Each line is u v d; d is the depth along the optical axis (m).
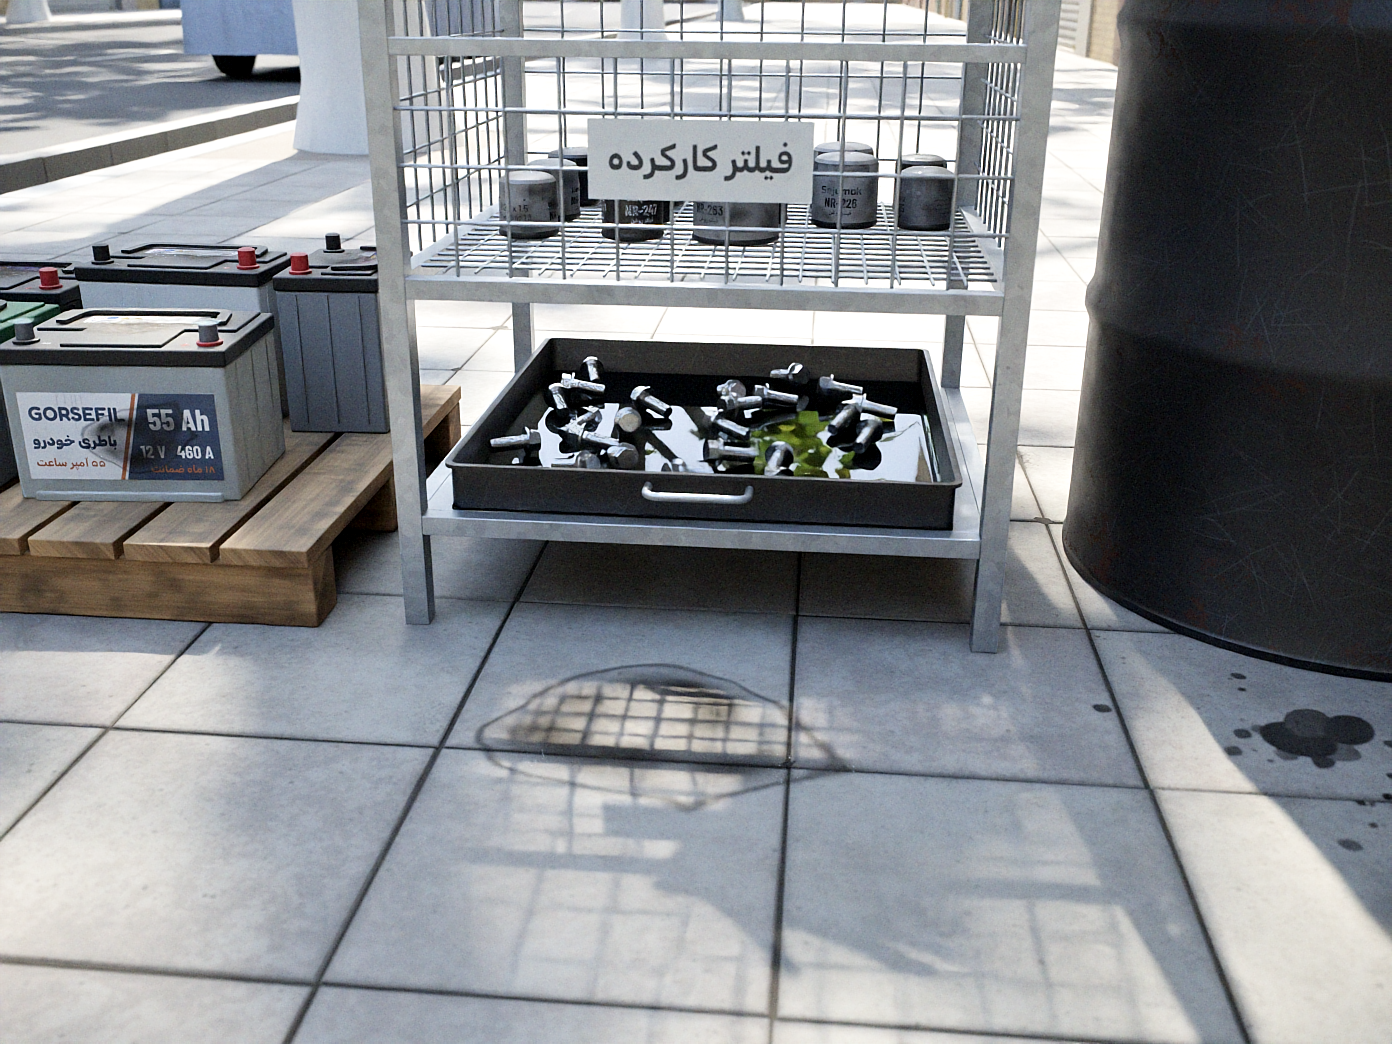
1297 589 1.297
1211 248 1.269
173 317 1.519
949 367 1.786
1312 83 1.163
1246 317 1.256
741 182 1.199
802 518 1.332
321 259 1.698
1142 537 1.407
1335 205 1.179
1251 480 1.293
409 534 1.356
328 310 1.631
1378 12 1.115
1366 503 1.244
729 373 1.821
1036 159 1.169
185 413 1.430
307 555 1.344
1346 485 1.247
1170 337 1.321
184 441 1.441
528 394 1.698
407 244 1.265
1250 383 1.268
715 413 1.563
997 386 1.245
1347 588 1.277
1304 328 1.223
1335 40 1.137
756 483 1.323
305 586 1.366
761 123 1.179
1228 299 1.265
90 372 1.414
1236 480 1.303
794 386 1.766
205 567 1.369
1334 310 1.205
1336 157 1.167
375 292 1.622
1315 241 1.197
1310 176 1.185
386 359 1.291
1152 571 1.403
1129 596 1.438
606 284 1.245
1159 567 1.393
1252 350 1.255
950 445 1.411
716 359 1.816
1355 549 1.262
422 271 1.333
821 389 1.710
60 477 1.457
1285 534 1.288
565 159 1.549
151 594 1.386
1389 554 1.254
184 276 1.651
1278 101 1.187
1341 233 1.183
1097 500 1.476
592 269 1.295
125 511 1.436
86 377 1.416
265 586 1.370
